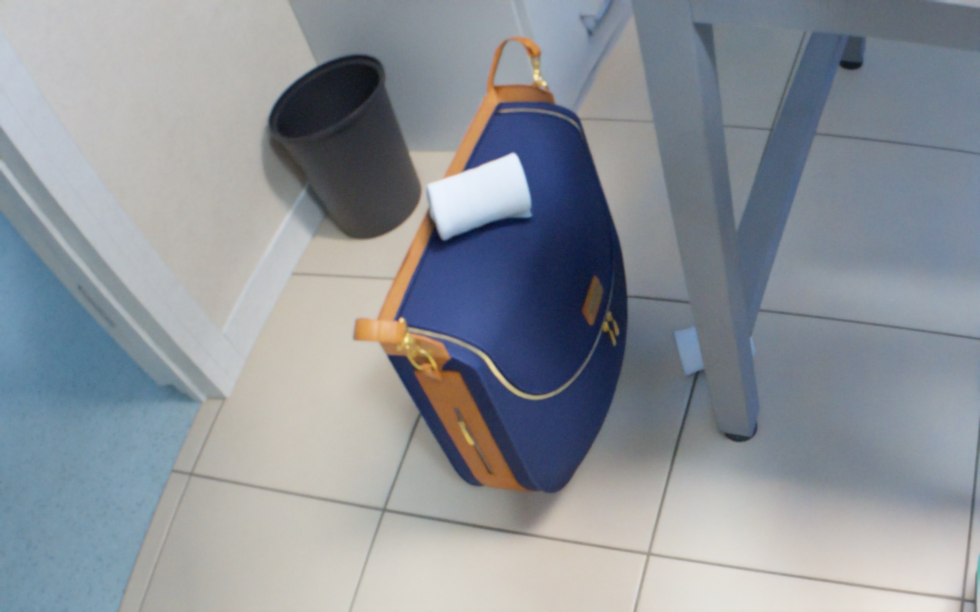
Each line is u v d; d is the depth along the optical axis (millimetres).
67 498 1113
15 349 1244
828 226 1372
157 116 910
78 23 703
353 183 1220
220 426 1182
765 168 1123
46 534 1082
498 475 998
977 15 565
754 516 1153
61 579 1051
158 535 1096
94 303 970
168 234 1000
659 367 1246
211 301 1131
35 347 1246
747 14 592
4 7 571
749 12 590
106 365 1229
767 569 1123
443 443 951
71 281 934
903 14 575
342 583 1085
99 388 1207
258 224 1207
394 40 1202
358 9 1138
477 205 825
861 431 1213
